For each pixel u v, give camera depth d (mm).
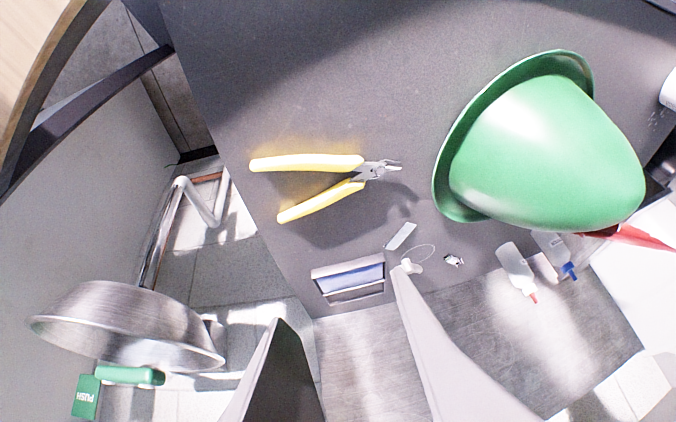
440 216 310
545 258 536
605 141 136
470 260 448
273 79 155
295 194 236
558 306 443
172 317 263
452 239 365
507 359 394
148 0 521
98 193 547
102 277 507
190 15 113
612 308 398
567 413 294
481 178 213
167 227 441
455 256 412
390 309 513
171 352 382
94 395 269
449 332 459
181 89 889
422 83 175
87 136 516
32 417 202
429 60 162
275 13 124
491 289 509
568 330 399
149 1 525
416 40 150
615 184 132
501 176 195
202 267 643
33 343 263
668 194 284
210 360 357
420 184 258
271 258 651
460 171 230
